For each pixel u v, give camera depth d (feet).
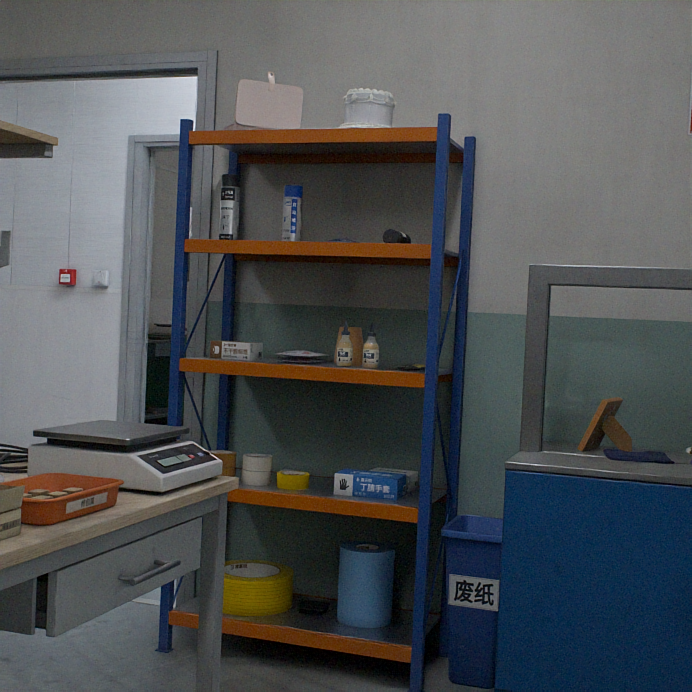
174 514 6.547
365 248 10.426
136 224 18.878
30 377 19.698
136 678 10.398
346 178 11.944
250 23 12.315
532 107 11.228
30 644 11.279
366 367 10.939
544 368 10.073
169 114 18.638
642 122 10.852
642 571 8.910
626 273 9.742
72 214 19.339
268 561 12.086
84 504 5.707
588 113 11.033
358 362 11.113
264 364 10.810
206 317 12.543
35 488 6.088
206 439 11.989
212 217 12.516
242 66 12.357
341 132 10.493
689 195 10.708
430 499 10.271
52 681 10.207
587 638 9.072
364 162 11.788
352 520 11.978
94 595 5.708
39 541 5.063
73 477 6.205
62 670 10.526
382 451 11.846
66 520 5.574
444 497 11.512
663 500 8.845
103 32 12.980
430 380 10.219
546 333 10.073
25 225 19.687
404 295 11.734
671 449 10.802
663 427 10.825
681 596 8.807
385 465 11.837
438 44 11.563
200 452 7.146
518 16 11.264
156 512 6.173
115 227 19.039
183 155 11.084
